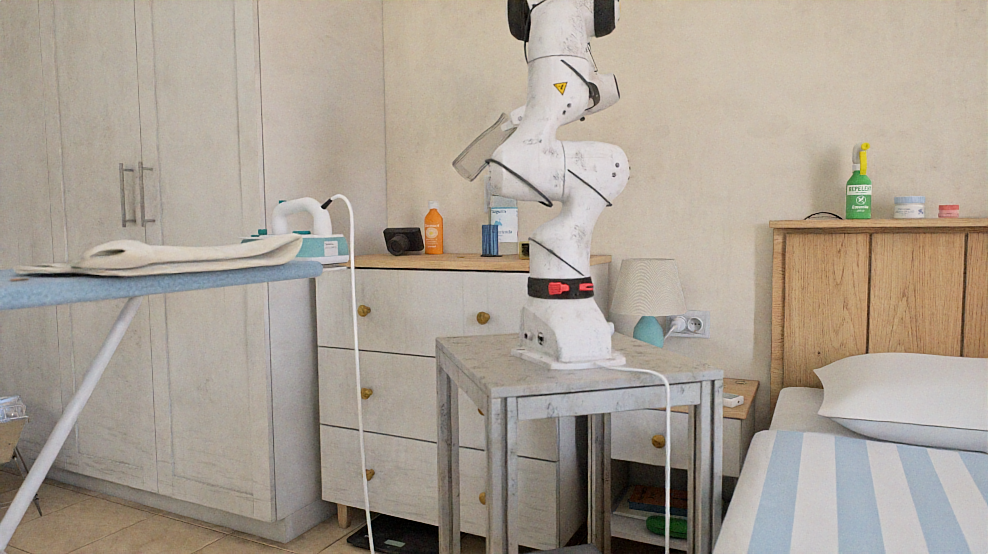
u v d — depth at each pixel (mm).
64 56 2209
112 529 2070
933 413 1227
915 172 1656
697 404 1063
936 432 1225
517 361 1137
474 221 2228
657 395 1030
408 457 1870
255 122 1834
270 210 1881
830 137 1735
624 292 1793
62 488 2403
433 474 1836
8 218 2424
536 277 1183
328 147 2093
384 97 2350
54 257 2300
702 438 1056
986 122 1585
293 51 1948
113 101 2112
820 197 1755
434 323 1800
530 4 1221
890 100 1669
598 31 1239
